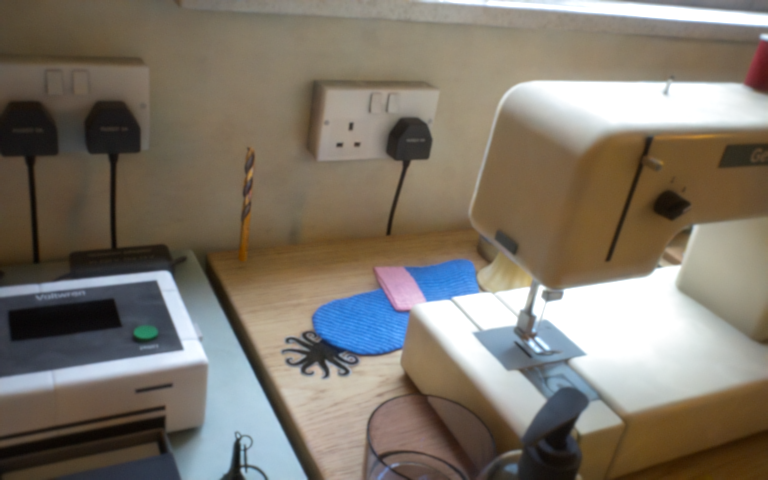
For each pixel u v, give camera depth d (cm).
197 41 72.4
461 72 88.2
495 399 51.9
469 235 92.3
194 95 75.0
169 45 71.4
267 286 74.5
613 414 52.7
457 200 98.2
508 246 49.9
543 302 64.9
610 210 45.7
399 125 82.4
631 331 62.6
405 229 96.7
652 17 93.0
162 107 74.1
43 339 51.2
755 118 49.9
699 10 107.1
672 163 46.1
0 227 72.9
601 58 97.1
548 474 36.3
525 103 48.5
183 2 66.6
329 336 67.4
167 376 50.8
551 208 46.1
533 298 56.6
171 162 77.5
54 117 66.4
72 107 66.7
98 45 68.5
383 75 83.7
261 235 87.1
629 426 52.4
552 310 63.9
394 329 70.1
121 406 50.3
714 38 99.8
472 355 56.0
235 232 85.3
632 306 66.6
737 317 65.4
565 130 45.1
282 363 63.6
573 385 55.3
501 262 79.2
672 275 73.6
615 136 43.1
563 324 62.0
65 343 51.1
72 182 73.8
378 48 81.7
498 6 81.9
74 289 57.2
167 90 73.5
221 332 66.3
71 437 49.7
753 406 59.8
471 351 56.4
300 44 77.4
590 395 54.3
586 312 64.4
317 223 89.8
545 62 93.2
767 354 62.5
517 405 51.3
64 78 65.1
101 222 77.3
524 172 48.3
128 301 56.8
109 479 48.5
